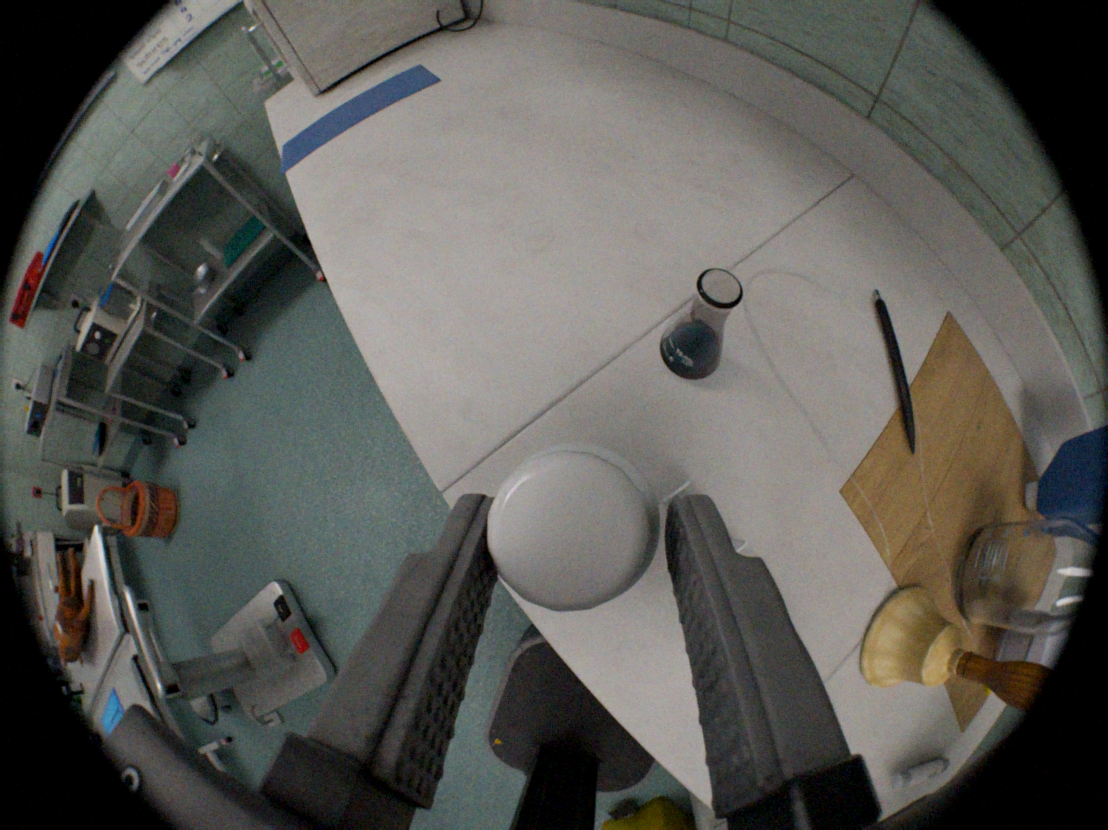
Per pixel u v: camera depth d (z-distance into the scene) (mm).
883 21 95
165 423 1512
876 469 192
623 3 296
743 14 205
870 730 137
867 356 214
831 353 219
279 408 1351
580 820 436
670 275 251
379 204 321
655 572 203
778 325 231
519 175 301
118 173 535
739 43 246
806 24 163
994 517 153
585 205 279
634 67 348
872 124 197
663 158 287
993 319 186
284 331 1465
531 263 269
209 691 674
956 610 144
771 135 286
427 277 281
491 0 421
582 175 290
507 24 462
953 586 151
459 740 919
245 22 488
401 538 1134
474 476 233
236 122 843
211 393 1471
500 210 290
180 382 1543
